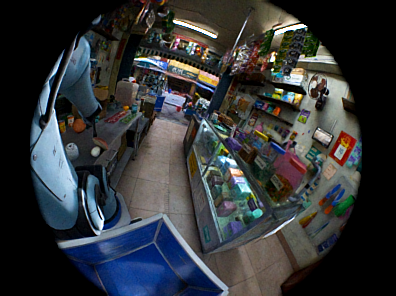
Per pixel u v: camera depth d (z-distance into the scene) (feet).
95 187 0.442
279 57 1.677
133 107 3.768
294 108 4.657
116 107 3.624
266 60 5.282
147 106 6.755
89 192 0.369
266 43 1.963
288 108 5.185
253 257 2.959
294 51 1.251
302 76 3.564
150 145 7.012
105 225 1.022
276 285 1.779
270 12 2.008
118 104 3.606
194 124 6.727
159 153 6.680
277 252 3.201
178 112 17.854
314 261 1.701
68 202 0.220
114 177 3.242
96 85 6.668
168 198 4.330
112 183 3.024
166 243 1.661
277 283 1.851
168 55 12.344
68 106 4.282
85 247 0.713
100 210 0.423
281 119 5.510
